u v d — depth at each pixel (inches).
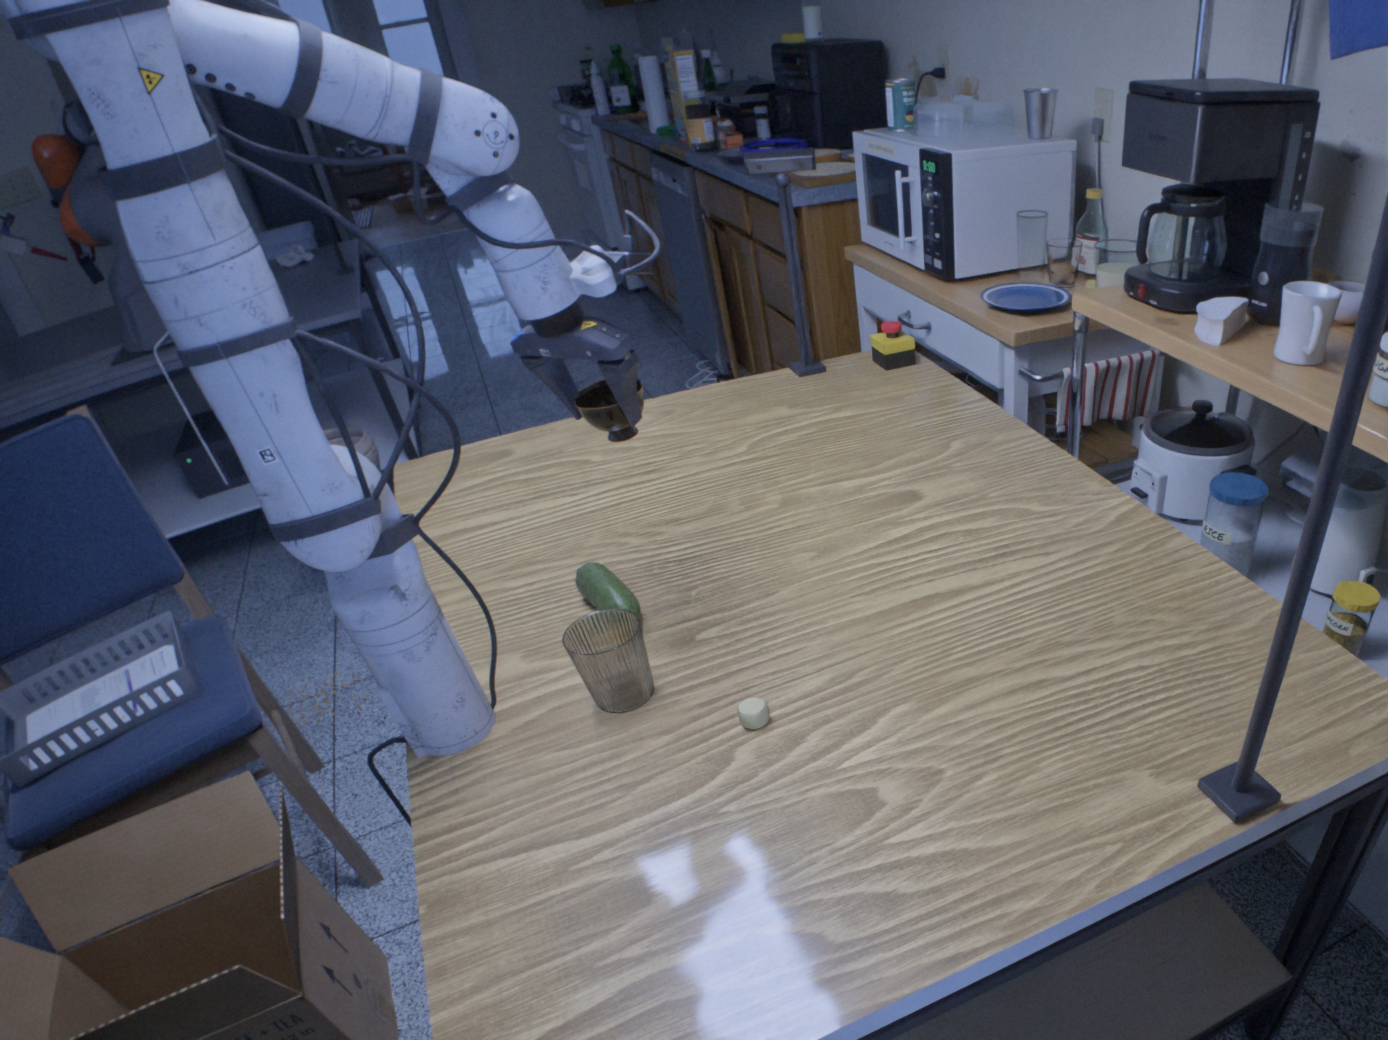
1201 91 45.20
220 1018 42.60
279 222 182.95
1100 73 72.95
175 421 125.63
